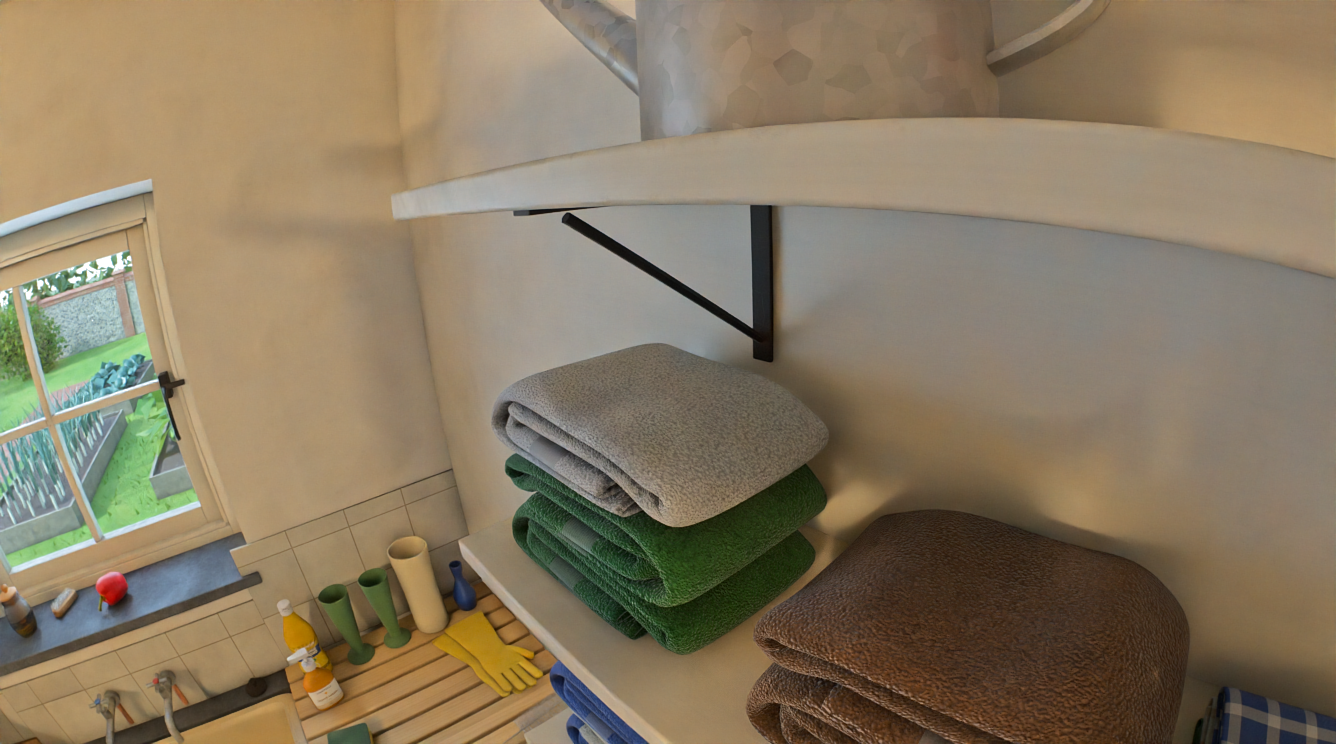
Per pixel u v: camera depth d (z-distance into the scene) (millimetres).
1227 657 223
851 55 174
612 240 349
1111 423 282
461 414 1158
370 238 1080
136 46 619
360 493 1173
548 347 781
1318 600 169
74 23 502
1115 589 220
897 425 408
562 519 402
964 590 256
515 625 1267
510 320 852
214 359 892
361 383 1133
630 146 180
